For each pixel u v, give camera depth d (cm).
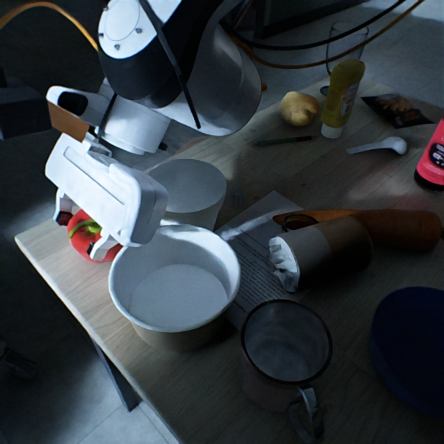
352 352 45.0
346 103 71.2
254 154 71.8
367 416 40.1
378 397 41.6
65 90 40.5
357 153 73.8
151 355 43.6
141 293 48.2
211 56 31.2
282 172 68.4
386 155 73.8
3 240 148.8
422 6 392.8
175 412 39.4
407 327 46.4
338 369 43.5
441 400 41.1
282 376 42.5
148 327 37.6
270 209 61.5
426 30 342.4
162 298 47.8
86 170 46.3
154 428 105.1
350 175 68.8
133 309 46.5
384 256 55.8
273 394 36.1
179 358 43.5
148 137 42.9
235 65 34.8
